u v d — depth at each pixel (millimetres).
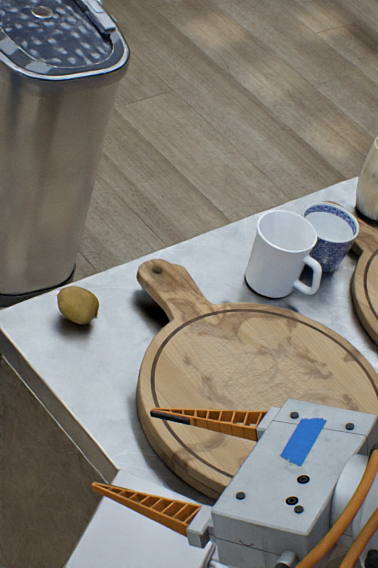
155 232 3196
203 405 1659
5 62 2500
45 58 2527
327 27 4041
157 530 1309
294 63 3855
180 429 1623
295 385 1715
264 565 856
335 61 3910
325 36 4001
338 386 1729
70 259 2913
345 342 1791
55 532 1796
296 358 1751
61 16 2630
